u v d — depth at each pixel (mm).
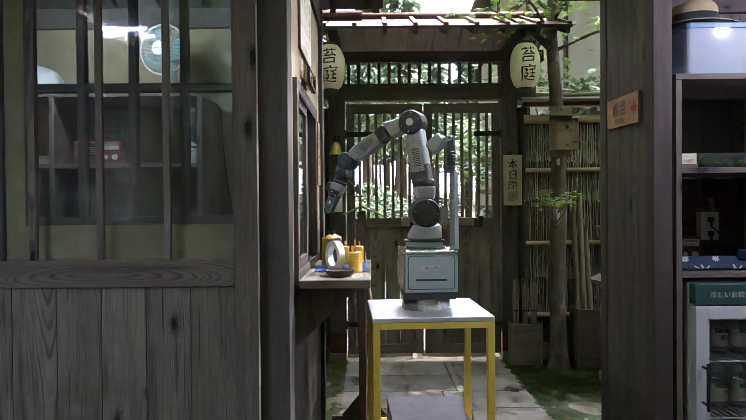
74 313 1769
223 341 1771
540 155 4492
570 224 4502
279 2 1793
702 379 2175
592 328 4186
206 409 1773
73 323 1769
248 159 1758
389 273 4482
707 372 2133
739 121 2682
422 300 2341
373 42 4741
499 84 4465
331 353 4475
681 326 2208
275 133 1798
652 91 2188
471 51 4472
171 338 1770
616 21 2516
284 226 1800
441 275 2308
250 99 1756
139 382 1771
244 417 1766
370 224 4469
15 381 1770
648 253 2229
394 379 3995
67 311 1769
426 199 2406
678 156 2201
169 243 1762
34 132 1762
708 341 2174
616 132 2525
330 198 2548
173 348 1770
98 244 1762
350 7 3164
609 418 2626
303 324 2114
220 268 1762
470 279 4484
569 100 4563
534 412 3345
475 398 3593
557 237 4191
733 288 2172
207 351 1771
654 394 2196
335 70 4020
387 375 4091
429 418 2327
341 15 3209
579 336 4187
